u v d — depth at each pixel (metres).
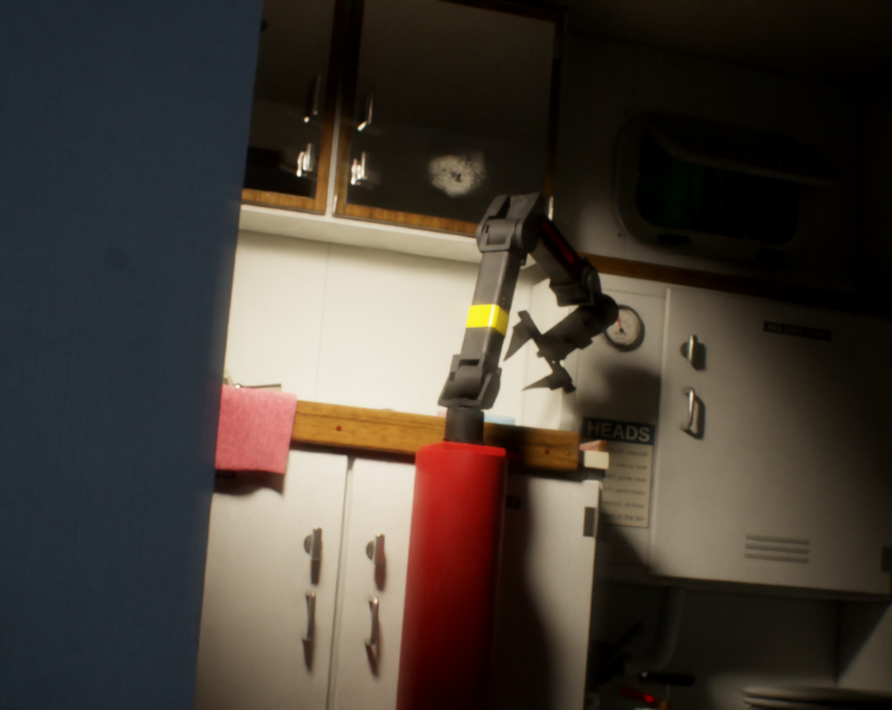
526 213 2.847
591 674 3.333
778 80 3.763
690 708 3.518
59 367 1.208
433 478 2.673
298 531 2.801
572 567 2.931
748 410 3.392
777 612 3.602
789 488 3.397
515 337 3.139
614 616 3.495
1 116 1.218
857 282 3.751
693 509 3.331
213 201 1.256
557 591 2.918
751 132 3.710
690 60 3.705
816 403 3.438
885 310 3.528
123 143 1.241
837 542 3.414
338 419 2.825
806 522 3.399
